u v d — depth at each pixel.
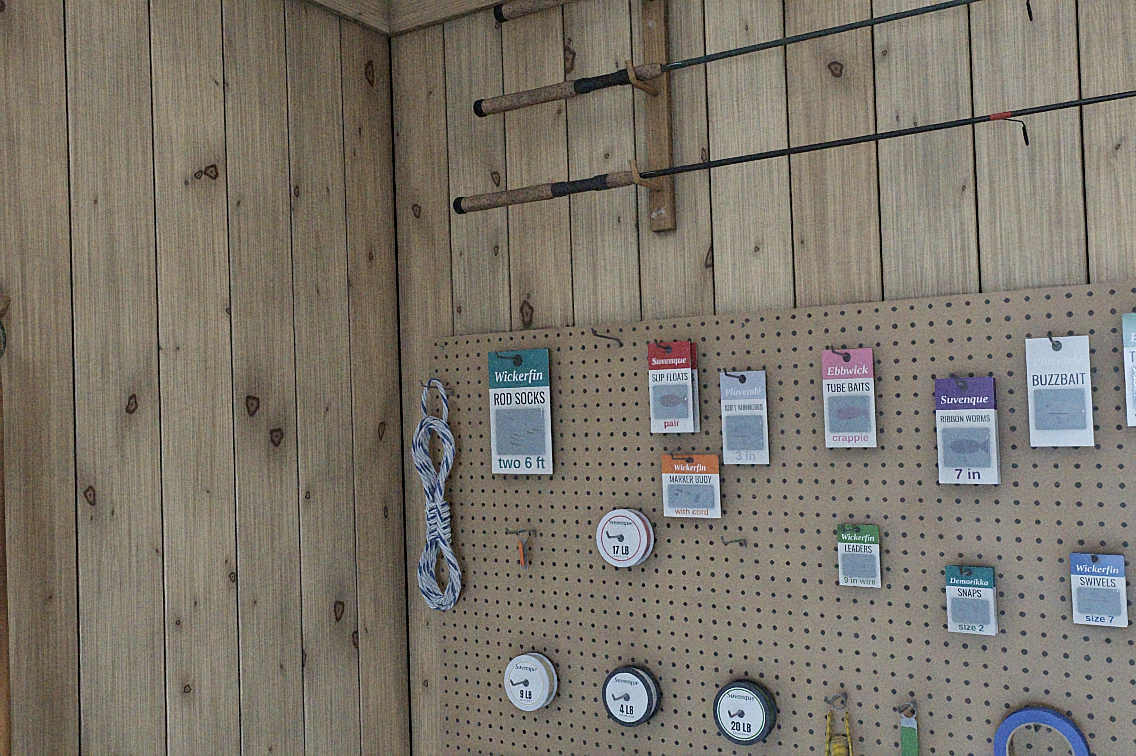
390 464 1.966
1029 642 1.375
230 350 1.650
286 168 1.771
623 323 1.708
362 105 1.944
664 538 1.665
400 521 1.983
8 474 1.336
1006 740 1.333
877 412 1.483
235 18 1.691
